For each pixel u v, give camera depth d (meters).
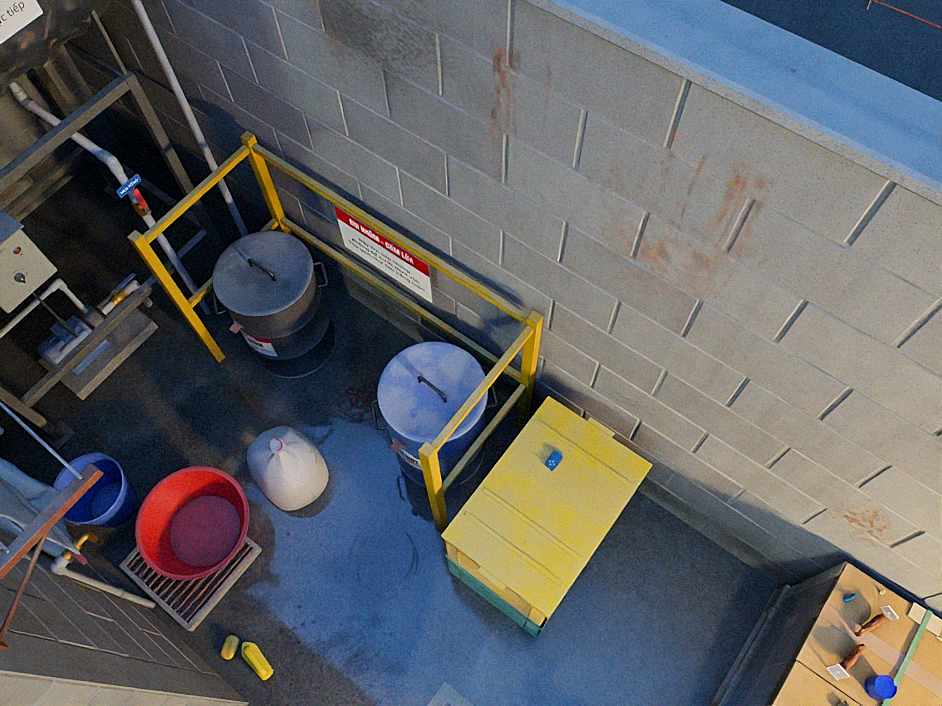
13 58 2.202
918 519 1.985
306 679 2.817
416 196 2.410
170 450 3.238
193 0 2.364
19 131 3.531
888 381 1.660
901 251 1.377
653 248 1.841
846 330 1.625
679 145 1.533
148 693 1.949
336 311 3.524
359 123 2.290
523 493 2.489
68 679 1.565
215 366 3.412
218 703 2.478
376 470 3.176
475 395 2.322
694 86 1.397
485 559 2.396
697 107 1.430
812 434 2.001
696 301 1.891
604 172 1.747
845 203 1.378
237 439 3.253
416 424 2.645
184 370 3.407
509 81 1.716
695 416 2.337
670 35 1.376
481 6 1.591
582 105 1.630
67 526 3.099
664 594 2.922
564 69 1.576
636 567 2.971
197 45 2.582
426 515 3.085
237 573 2.950
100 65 2.594
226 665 2.845
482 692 2.783
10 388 3.389
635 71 1.460
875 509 2.081
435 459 2.275
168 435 3.269
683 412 2.366
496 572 2.377
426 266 2.595
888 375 1.646
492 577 2.371
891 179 1.256
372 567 2.997
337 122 2.369
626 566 2.974
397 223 2.644
